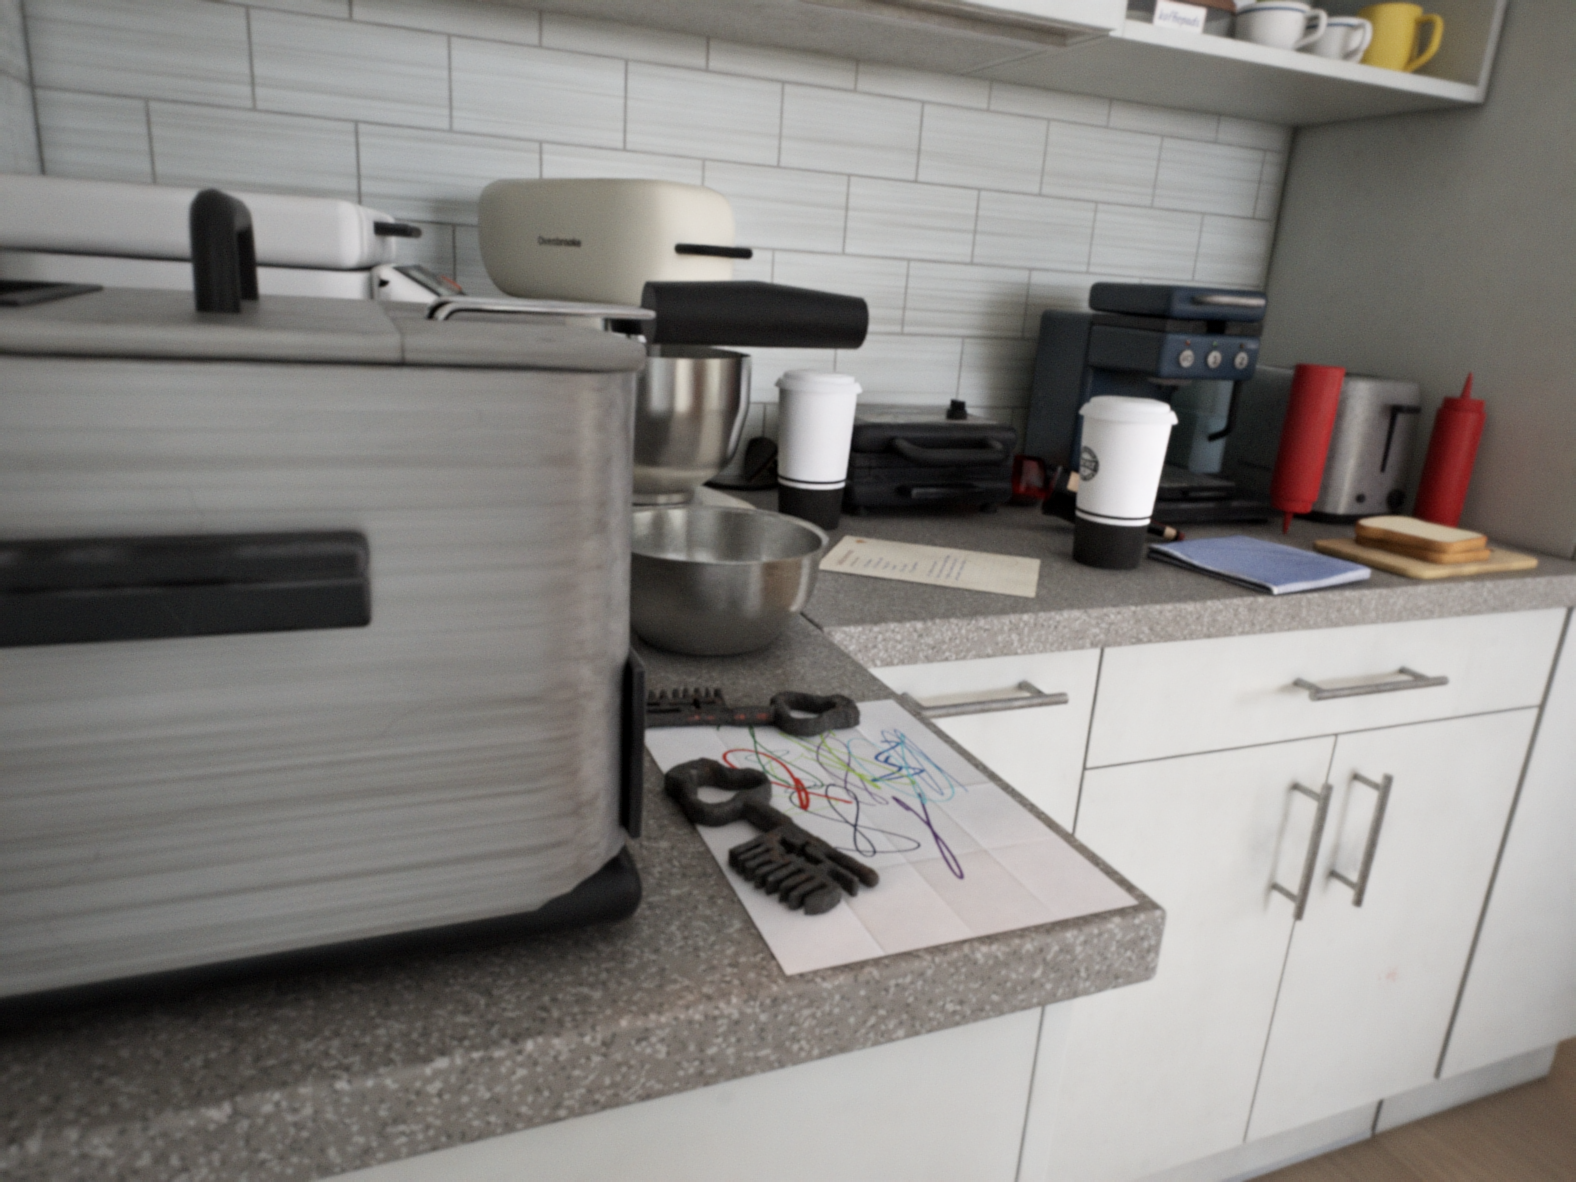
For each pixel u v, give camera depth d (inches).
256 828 14.50
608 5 45.53
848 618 34.88
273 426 13.16
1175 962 47.37
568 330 16.13
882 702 28.04
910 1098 18.86
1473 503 55.35
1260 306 49.68
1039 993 18.77
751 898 18.88
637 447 39.40
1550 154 50.99
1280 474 51.08
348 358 13.42
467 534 14.44
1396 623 46.43
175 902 14.37
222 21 43.09
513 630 15.07
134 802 13.81
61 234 24.92
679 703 26.35
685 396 38.90
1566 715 53.37
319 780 14.64
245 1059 14.44
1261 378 58.17
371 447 13.66
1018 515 52.56
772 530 34.32
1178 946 47.13
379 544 14.04
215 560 12.74
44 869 13.63
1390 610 43.77
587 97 49.06
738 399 40.74
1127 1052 47.91
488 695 15.20
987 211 58.37
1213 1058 50.46
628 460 15.98
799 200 54.22
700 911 18.45
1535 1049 67.20
